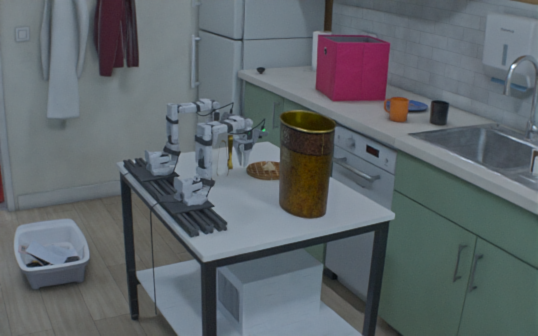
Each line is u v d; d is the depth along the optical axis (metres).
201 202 2.006
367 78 2.866
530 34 2.286
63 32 3.365
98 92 3.769
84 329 2.601
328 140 1.925
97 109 3.802
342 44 2.773
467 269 2.142
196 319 2.338
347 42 3.058
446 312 2.269
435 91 2.990
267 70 3.526
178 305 2.424
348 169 2.640
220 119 2.323
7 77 3.454
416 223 2.366
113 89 3.810
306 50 3.710
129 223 2.532
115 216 3.735
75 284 2.955
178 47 3.926
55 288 2.905
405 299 2.487
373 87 2.891
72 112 3.532
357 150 2.659
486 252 2.049
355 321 2.766
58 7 3.317
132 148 4.006
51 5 3.396
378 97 2.916
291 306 2.310
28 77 3.519
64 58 3.407
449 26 2.829
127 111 3.905
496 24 2.434
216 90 3.777
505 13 2.497
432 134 2.420
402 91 3.149
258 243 1.841
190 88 4.063
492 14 2.449
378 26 3.303
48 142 3.714
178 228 1.915
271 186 2.280
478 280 2.098
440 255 2.264
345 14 3.554
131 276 2.618
